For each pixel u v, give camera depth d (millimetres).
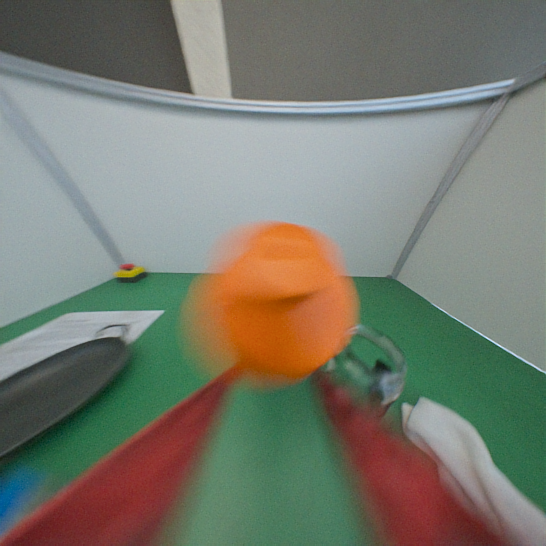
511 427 317
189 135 518
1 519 163
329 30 455
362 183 582
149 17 592
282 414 296
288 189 591
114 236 692
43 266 547
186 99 470
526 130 450
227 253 729
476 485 240
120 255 736
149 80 649
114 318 507
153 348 412
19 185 516
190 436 52
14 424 296
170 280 717
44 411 306
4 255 492
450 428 281
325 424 287
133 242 705
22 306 518
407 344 442
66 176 584
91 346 383
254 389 329
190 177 574
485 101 498
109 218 654
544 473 280
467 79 511
